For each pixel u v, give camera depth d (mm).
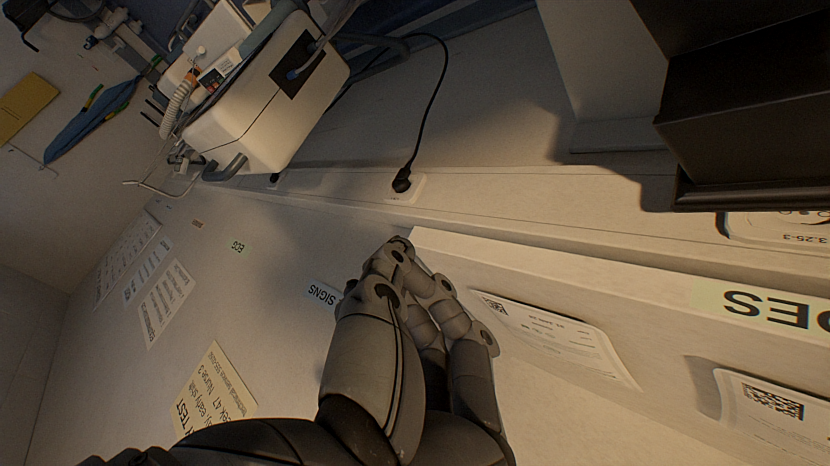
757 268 289
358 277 685
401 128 932
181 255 1553
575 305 205
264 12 1390
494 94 753
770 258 286
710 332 152
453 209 554
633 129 474
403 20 1482
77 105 2959
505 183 517
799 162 251
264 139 429
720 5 268
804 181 257
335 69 489
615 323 195
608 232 380
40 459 1198
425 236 278
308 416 562
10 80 2695
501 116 694
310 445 73
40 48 2793
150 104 2594
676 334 169
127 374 1147
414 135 867
